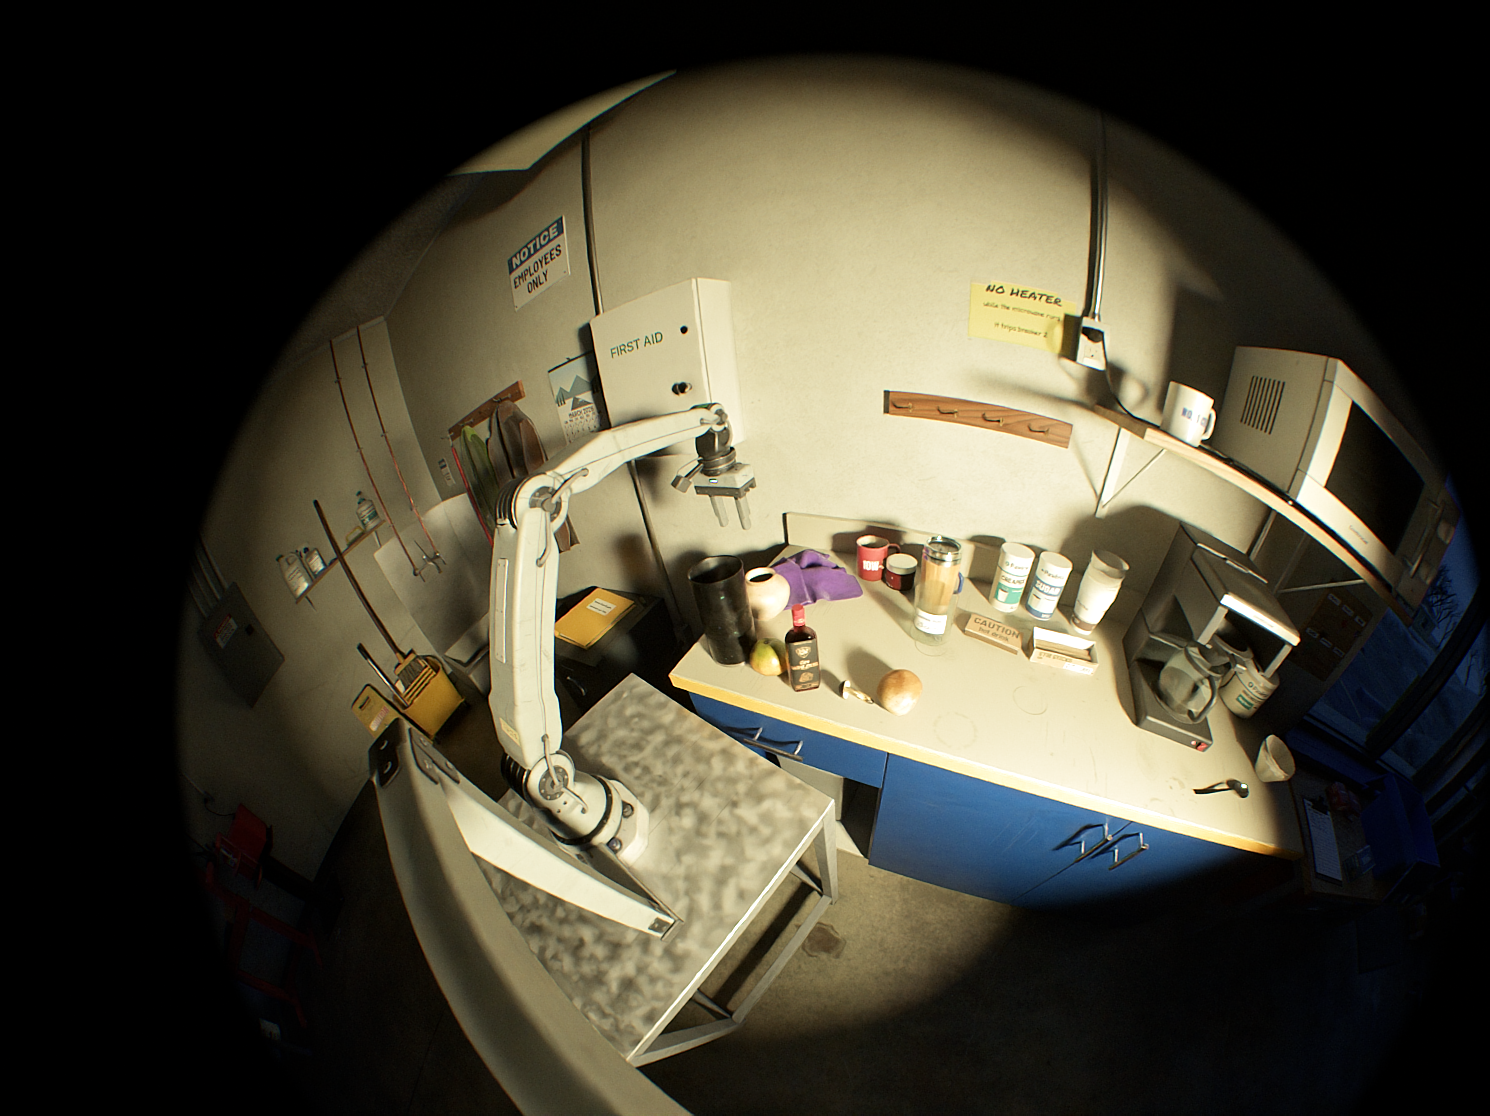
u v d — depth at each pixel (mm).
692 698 845
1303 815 618
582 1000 412
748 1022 1007
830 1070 902
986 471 756
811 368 691
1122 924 1006
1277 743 511
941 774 708
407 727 128
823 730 699
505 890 510
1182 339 315
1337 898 422
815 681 700
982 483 782
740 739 904
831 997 1069
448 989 57
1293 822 448
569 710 1886
